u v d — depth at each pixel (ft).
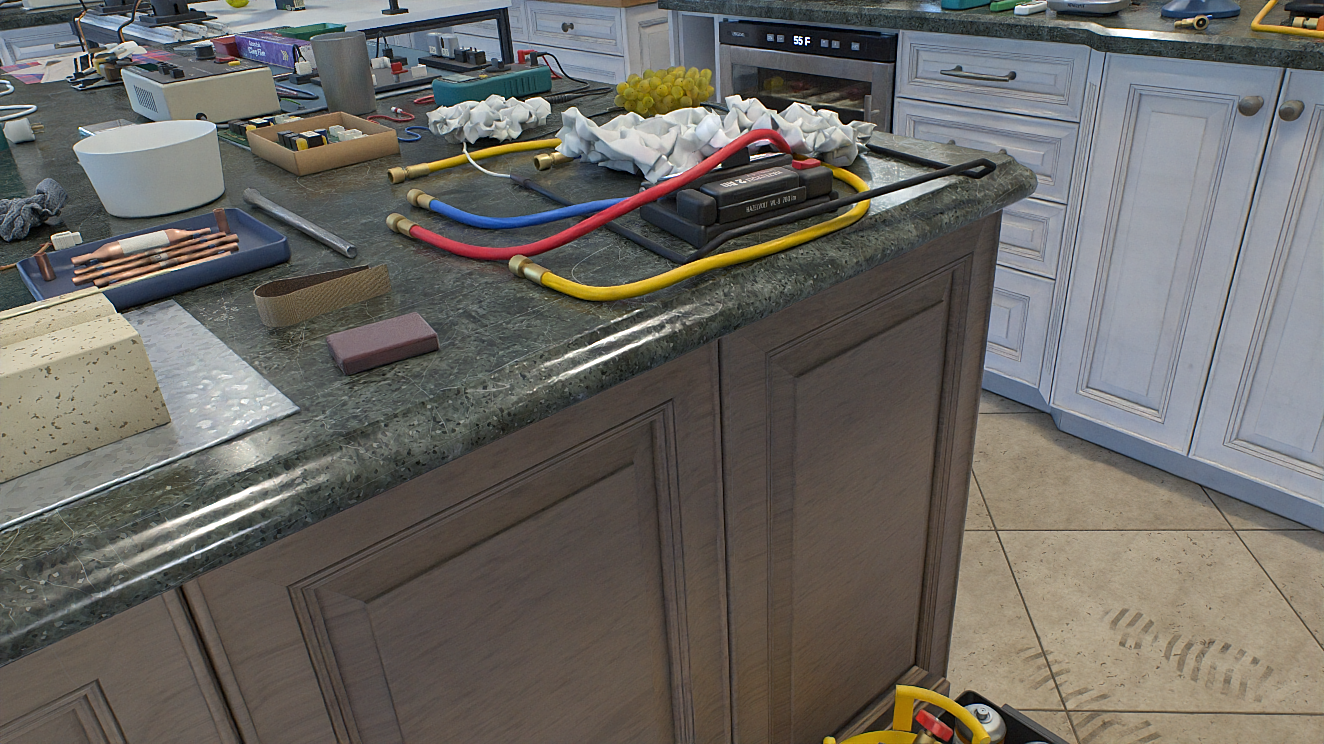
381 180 3.545
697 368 2.616
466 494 2.199
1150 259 5.872
